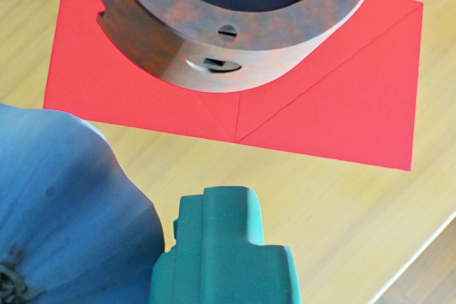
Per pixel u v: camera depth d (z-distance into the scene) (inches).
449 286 45.92
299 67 15.75
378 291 15.39
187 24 12.15
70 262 4.83
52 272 4.79
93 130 5.40
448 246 46.26
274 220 15.22
